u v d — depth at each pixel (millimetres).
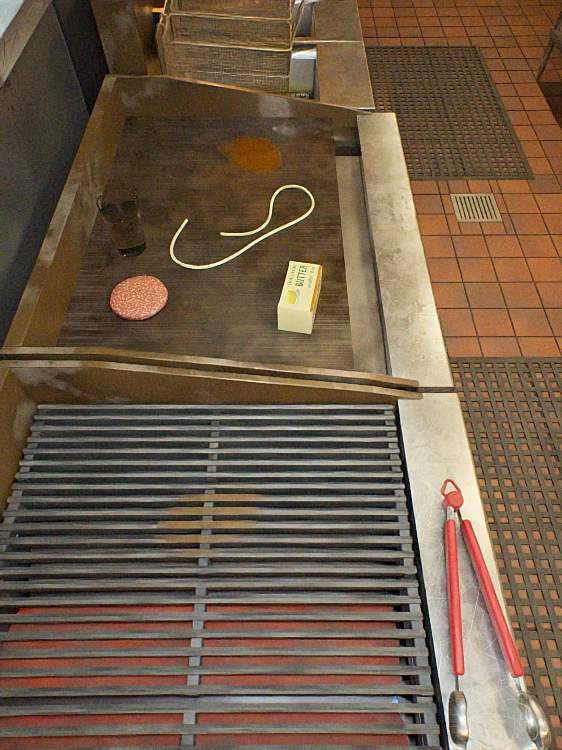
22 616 705
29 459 843
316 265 1011
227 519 809
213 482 835
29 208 1182
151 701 753
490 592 694
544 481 1809
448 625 697
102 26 1292
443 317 2238
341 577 817
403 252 1120
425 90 3287
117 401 901
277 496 800
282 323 986
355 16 1774
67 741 691
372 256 1156
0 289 1061
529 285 2345
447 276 2377
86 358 855
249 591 836
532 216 2612
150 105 1402
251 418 880
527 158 2888
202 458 865
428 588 723
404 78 3371
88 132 1202
